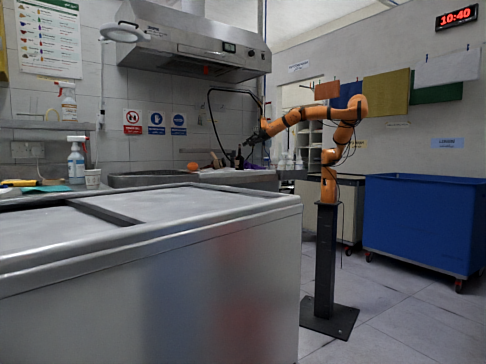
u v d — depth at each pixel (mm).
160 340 547
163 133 2046
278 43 7512
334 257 1875
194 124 2179
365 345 1639
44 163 1667
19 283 378
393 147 3215
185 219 580
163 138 2054
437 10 2797
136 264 500
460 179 2676
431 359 1535
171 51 1587
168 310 555
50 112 1661
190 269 587
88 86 1758
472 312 1987
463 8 2605
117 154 1888
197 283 603
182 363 590
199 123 2174
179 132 2114
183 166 2159
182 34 1613
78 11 1692
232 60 1806
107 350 473
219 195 953
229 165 2389
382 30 3238
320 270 1859
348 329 1764
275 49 7640
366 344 1647
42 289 400
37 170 1601
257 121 2512
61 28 1653
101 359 467
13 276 373
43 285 399
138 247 497
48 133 1665
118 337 485
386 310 1999
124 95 1880
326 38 3853
